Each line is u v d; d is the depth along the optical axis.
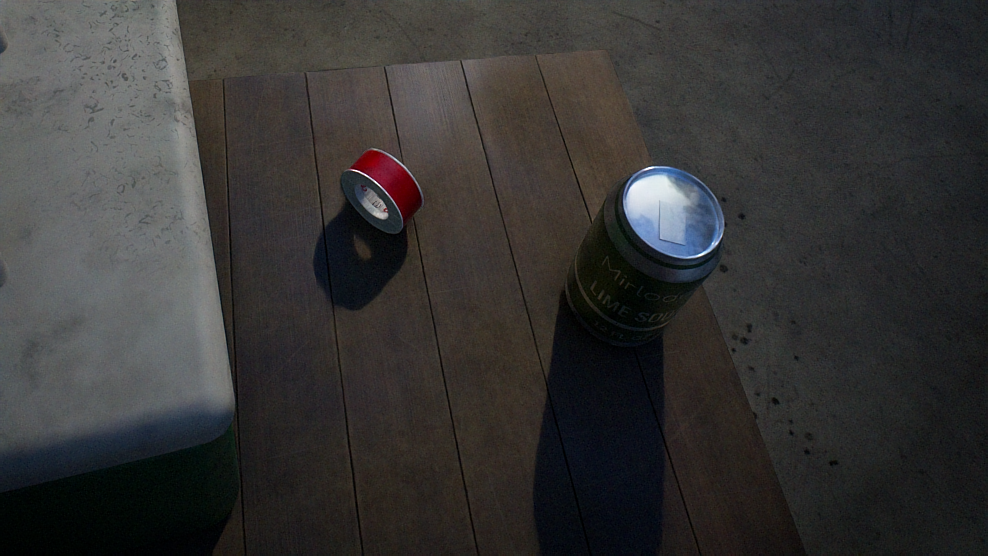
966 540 1.249
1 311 0.356
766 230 1.538
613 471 0.513
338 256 0.580
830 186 1.609
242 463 0.498
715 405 0.543
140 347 0.352
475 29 1.765
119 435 0.334
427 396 0.530
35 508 0.367
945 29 1.890
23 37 0.442
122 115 0.419
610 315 0.525
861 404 1.359
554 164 0.641
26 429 0.329
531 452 0.516
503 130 0.655
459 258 0.588
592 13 1.823
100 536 0.428
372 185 0.563
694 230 0.484
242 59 1.663
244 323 0.547
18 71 0.429
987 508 1.279
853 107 1.730
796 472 1.287
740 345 1.403
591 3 1.841
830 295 1.472
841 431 1.330
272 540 0.475
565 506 0.499
